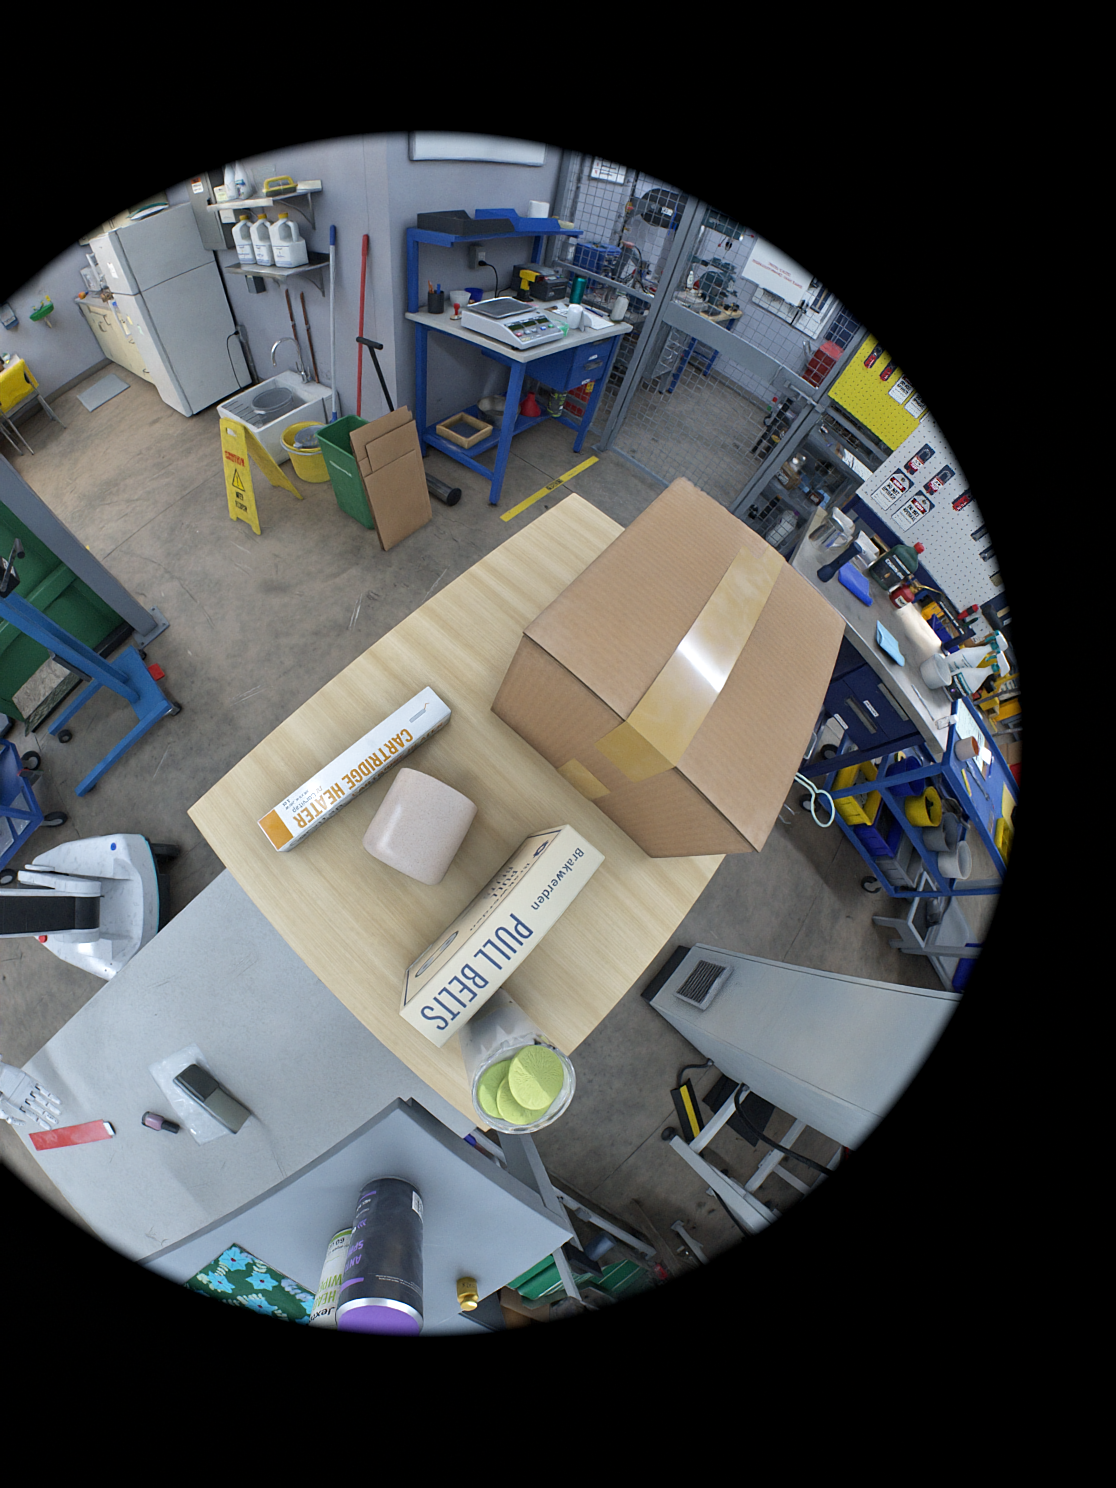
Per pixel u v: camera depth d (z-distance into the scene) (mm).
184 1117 559
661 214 1288
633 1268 845
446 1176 286
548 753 401
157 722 1754
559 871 280
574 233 1168
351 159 769
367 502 1878
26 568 1246
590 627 285
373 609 1929
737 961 1094
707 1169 889
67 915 946
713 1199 1041
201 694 1797
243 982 656
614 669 276
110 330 2313
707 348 2758
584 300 1596
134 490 2273
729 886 1535
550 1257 722
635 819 355
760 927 1470
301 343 1933
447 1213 270
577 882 277
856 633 916
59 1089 546
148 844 1367
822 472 1584
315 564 2015
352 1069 611
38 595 1324
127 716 1763
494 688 443
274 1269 235
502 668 450
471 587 483
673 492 338
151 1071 586
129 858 1218
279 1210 266
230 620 1917
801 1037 663
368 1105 589
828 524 928
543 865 281
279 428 2059
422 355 1619
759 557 316
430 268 1268
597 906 374
